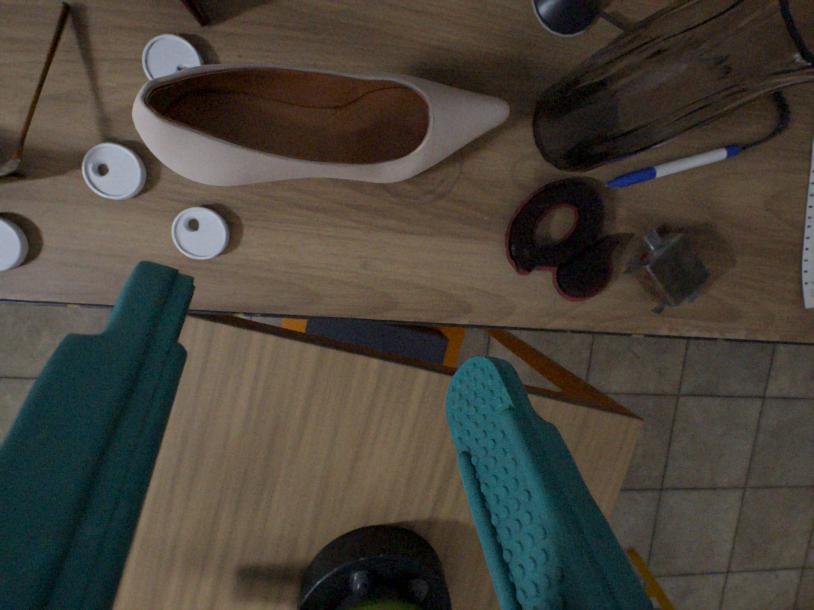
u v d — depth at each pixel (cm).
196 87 22.3
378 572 41.8
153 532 42.1
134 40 28.9
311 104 26.8
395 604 38.4
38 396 5.3
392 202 33.4
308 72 23.4
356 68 31.5
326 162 24.0
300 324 115.6
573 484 9.8
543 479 9.5
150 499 41.6
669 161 36.7
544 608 8.7
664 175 36.1
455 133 29.6
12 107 28.4
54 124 28.9
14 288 30.0
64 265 30.3
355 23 31.0
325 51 31.0
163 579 43.0
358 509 45.3
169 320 7.3
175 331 7.2
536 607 8.9
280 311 33.3
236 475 42.6
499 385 11.7
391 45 31.6
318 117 27.2
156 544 42.4
